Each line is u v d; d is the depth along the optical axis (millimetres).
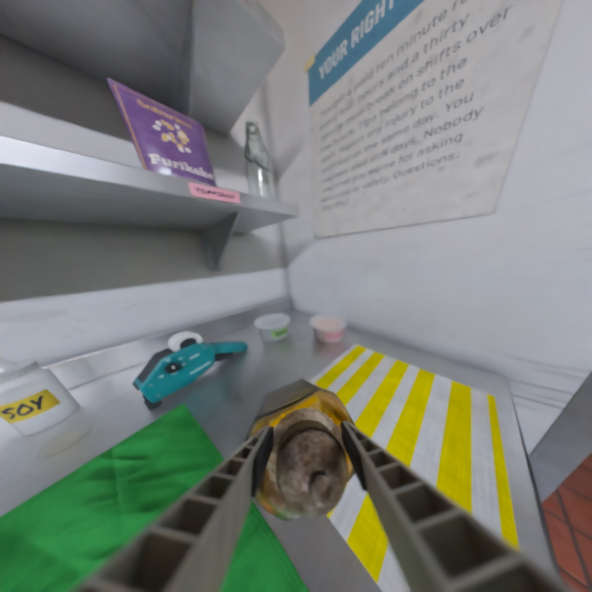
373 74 337
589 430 285
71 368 356
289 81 467
